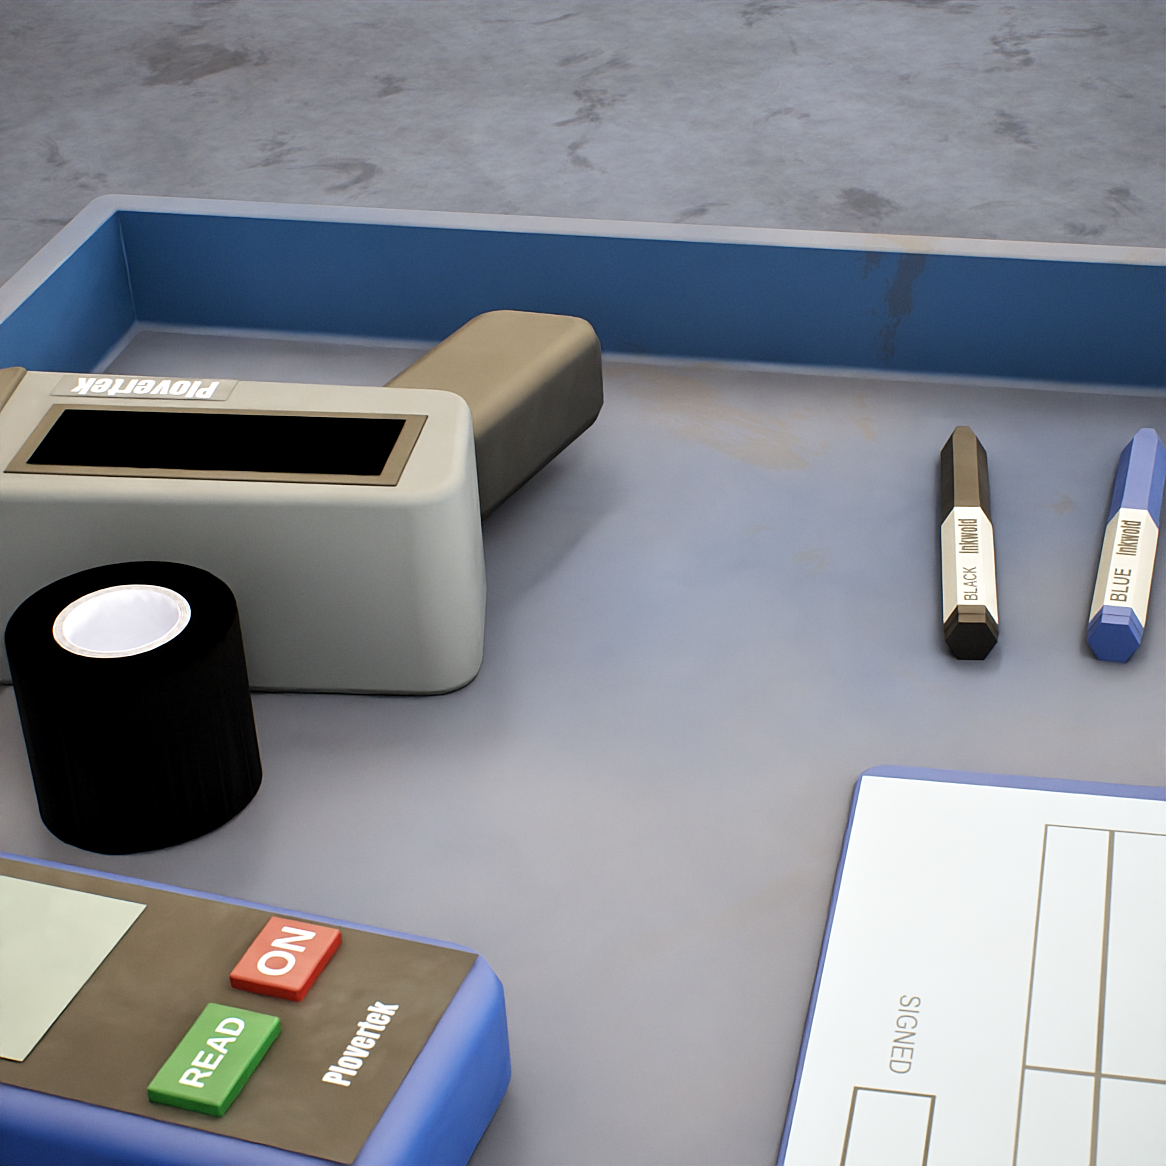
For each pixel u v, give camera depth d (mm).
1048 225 2974
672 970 549
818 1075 513
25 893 529
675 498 730
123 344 839
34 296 777
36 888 531
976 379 782
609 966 552
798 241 776
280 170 3259
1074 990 531
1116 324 762
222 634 585
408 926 567
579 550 707
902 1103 505
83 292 811
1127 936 546
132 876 589
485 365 704
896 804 591
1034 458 739
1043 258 757
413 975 500
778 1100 513
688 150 3242
